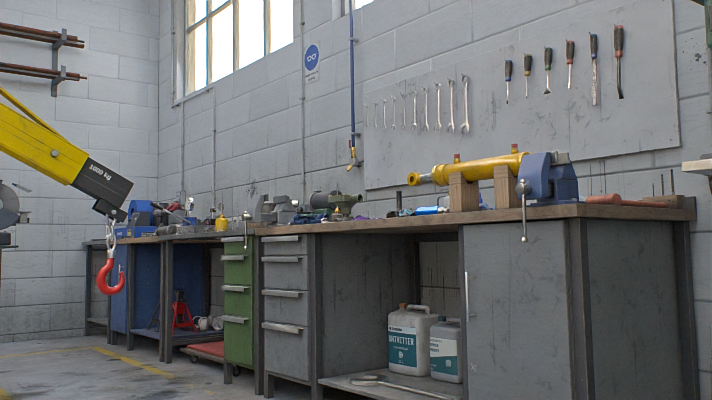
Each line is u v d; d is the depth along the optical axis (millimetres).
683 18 2417
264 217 3332
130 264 5181
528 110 2939
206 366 4356
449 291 3318
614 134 2596
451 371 2873
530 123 2927
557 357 1951
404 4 3691
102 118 6437
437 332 2954
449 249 3330
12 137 1716
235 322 3642
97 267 6298
